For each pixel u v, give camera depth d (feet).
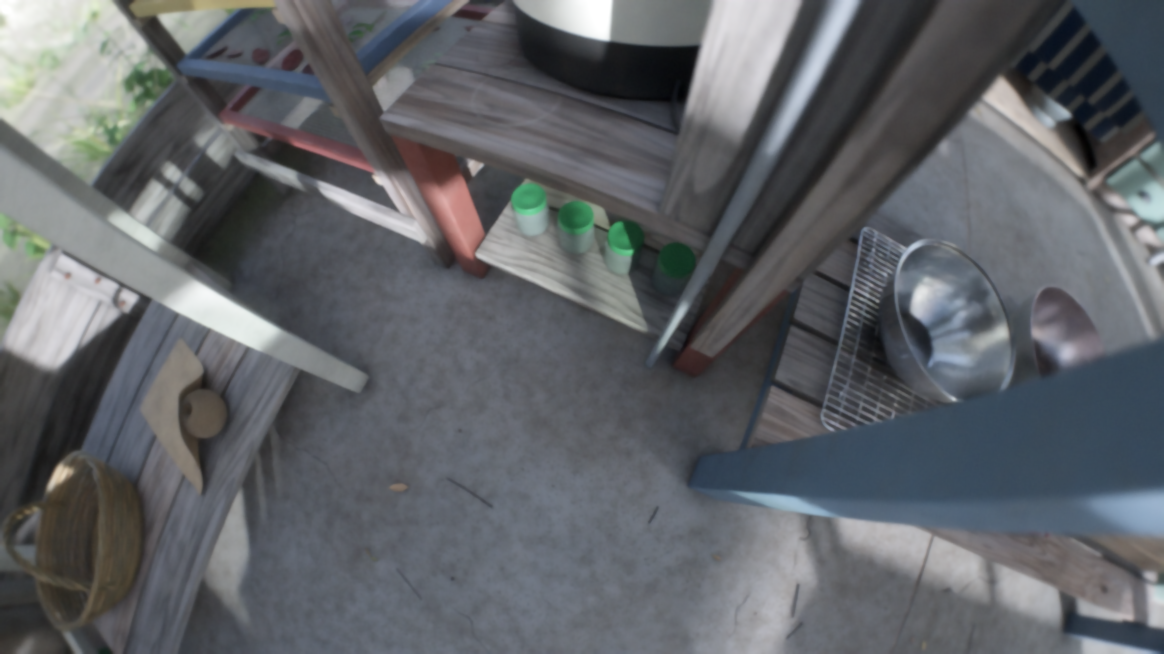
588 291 2.491
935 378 1.781
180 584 1.686
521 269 2.540
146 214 2.390
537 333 2.794
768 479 1.393
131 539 1.619
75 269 1.884
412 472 2.510
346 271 2.964
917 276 1.844
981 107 3.800
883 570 2.249
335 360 2.270
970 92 0.505
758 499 1.566
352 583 2.273
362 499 2.448
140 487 1.856
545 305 2.856
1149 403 0.240
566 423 2.609
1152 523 0.231
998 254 3.040
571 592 2.286
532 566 2.336
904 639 2.074
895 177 0.767
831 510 1.091
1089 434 0.322
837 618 2.169
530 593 2.284
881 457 0.817
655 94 1.492
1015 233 3.135
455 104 1.545
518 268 2.543
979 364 1.639
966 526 0.619
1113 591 1.357
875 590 2.209
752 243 1.253
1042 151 3.639
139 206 2.298
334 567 2.301
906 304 1.930
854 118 0.694
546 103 1.534
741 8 0.625
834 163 0.766
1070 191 3.434
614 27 1.205
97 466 1.509
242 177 3.185
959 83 0.464
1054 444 0.379
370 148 1.746
